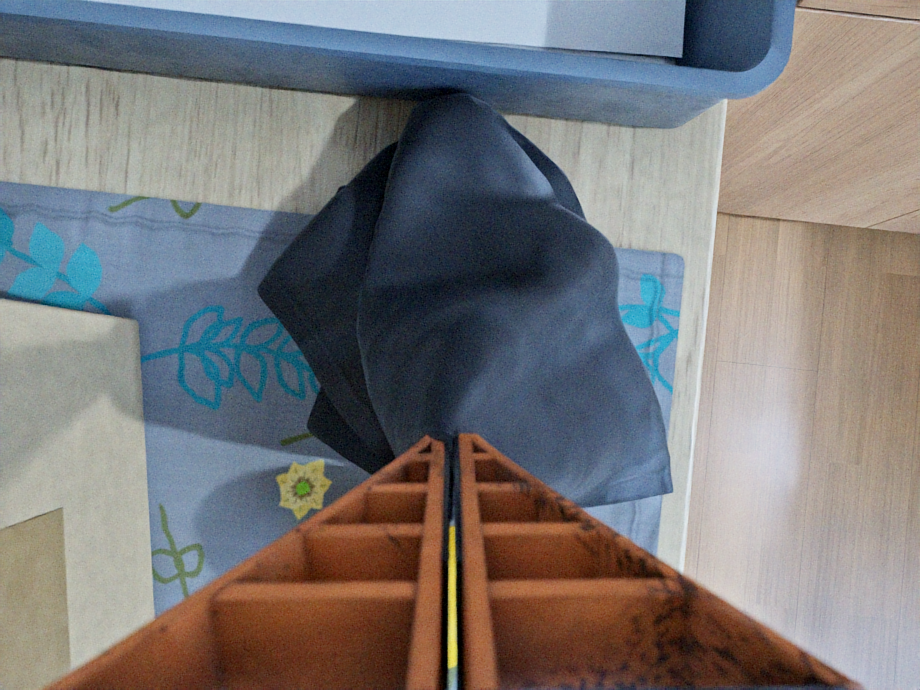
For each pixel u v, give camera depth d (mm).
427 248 207
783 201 942
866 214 962
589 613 69
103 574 193
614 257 210
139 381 223
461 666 83
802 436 1095
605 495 221
